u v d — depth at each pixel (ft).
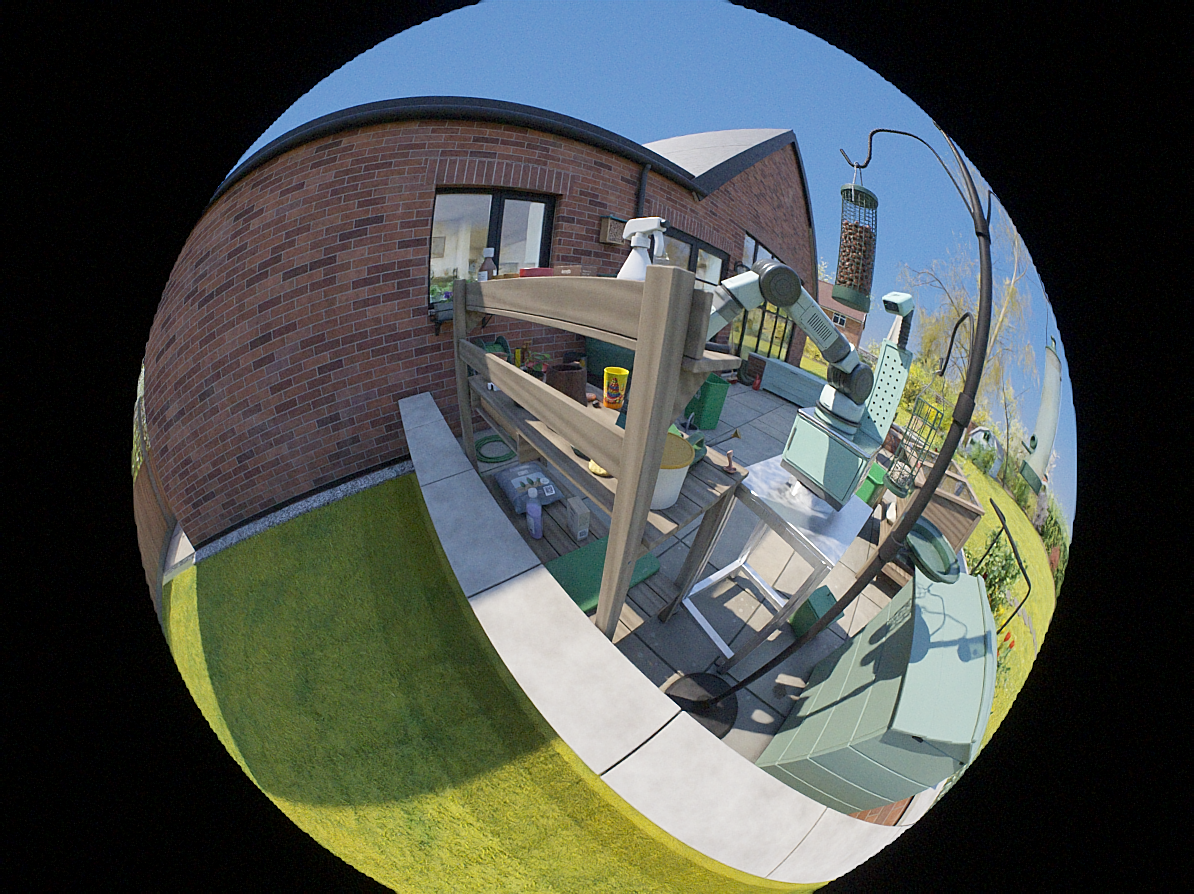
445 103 2.064
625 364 7.993
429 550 4.822
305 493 4.851
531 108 3.301
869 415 2.074
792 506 2.382
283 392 3.602
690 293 1.032
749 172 8.749
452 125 2.729
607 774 1.249
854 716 1.173
